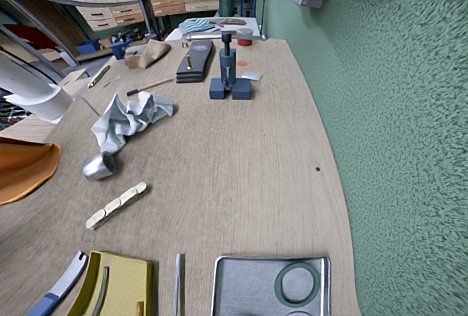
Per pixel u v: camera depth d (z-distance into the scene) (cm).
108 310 14.8
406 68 11.7
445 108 9.5
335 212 22.3
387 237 13.7
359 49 18.0
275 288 16.5
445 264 9.6
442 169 9.5
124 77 41.0
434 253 9.9
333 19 22.6
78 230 19.9
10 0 181.6
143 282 17.1
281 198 23.6
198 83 37.6
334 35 23.7
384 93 15.0
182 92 36.0
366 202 18.7
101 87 39.4
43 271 16.9
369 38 15.6
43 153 25.1
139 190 22.6
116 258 18.3
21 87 35.0
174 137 29.3
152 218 21.9
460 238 9.0
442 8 10.4
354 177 21.9
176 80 37.7
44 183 23.8
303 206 23.0
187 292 17.1
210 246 20.3
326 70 29.0
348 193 23.1
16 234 19.3
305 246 20.1
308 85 38.5
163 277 17.9
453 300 9.6
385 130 15.6
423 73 10.6
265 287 17.3
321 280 17.3
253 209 22.8
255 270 18.5
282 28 57.2
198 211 22.6
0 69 32.6
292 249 20.0
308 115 32.4
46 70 241.0
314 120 31.7
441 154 9.6
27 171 24.9
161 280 17.7
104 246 19.2
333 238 20.4
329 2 22.6
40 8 198.3
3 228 19.8
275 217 22.2
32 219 20.4
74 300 14.2
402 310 11.7
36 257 17.7
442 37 10.0
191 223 21.8
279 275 17.3
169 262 19.0
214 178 25.3
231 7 91.2
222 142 28.7
